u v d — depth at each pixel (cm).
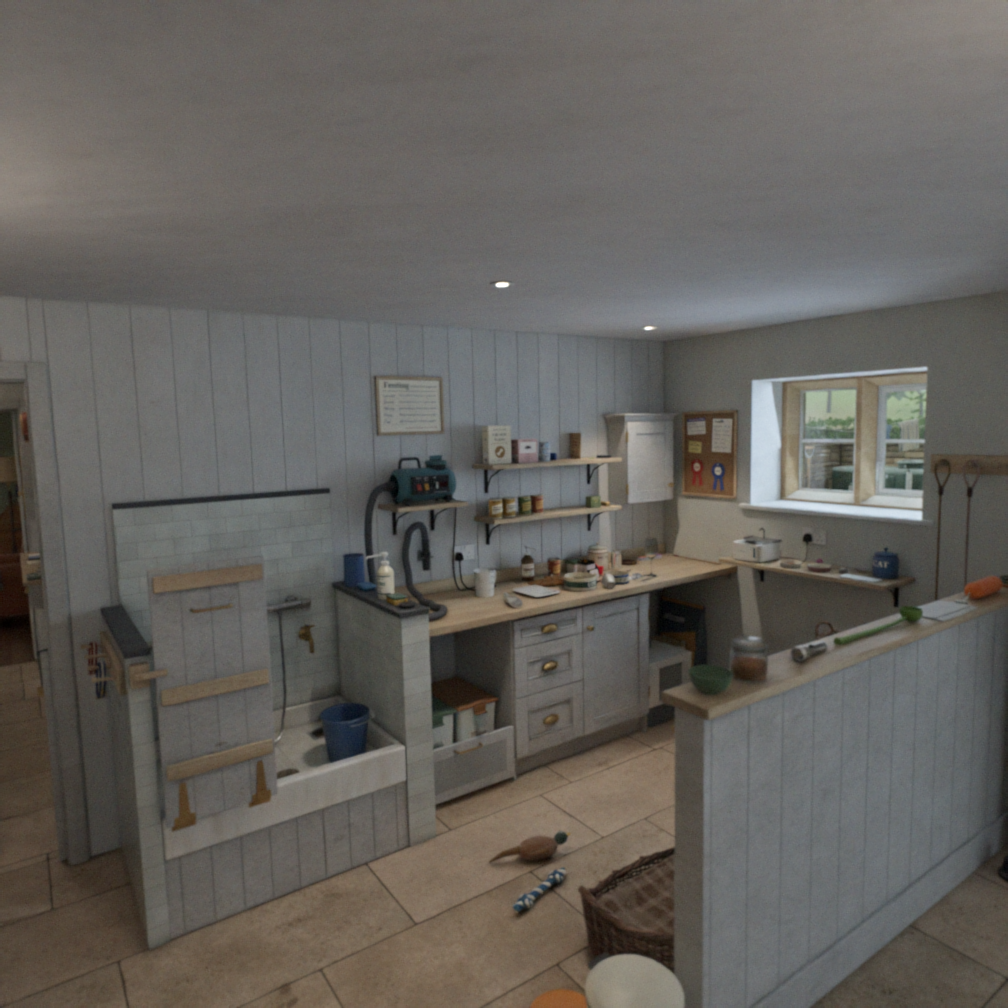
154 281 255.9
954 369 336.9
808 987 218.0
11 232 190.6
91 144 134.4
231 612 255.3
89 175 150.3
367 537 354.0
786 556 418.8
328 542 356.1
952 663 261.7
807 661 212.2
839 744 220.8
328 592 357.9
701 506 467.9
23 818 339.7
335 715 322.9
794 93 120.3
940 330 340.6
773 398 441.6
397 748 302.2
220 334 321.3
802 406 445.7
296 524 346.1
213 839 260.8
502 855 294.4
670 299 319.4
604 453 459.1
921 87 119.2
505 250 223.1
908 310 351.9
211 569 250.4
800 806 210.8
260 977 237.2
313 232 197.6
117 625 272.9
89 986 235.0
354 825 294.1
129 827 274.8
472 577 406.3
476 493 405.5
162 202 168.9
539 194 169.7
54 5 90.8
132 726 242.6
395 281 266.0
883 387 403.0
